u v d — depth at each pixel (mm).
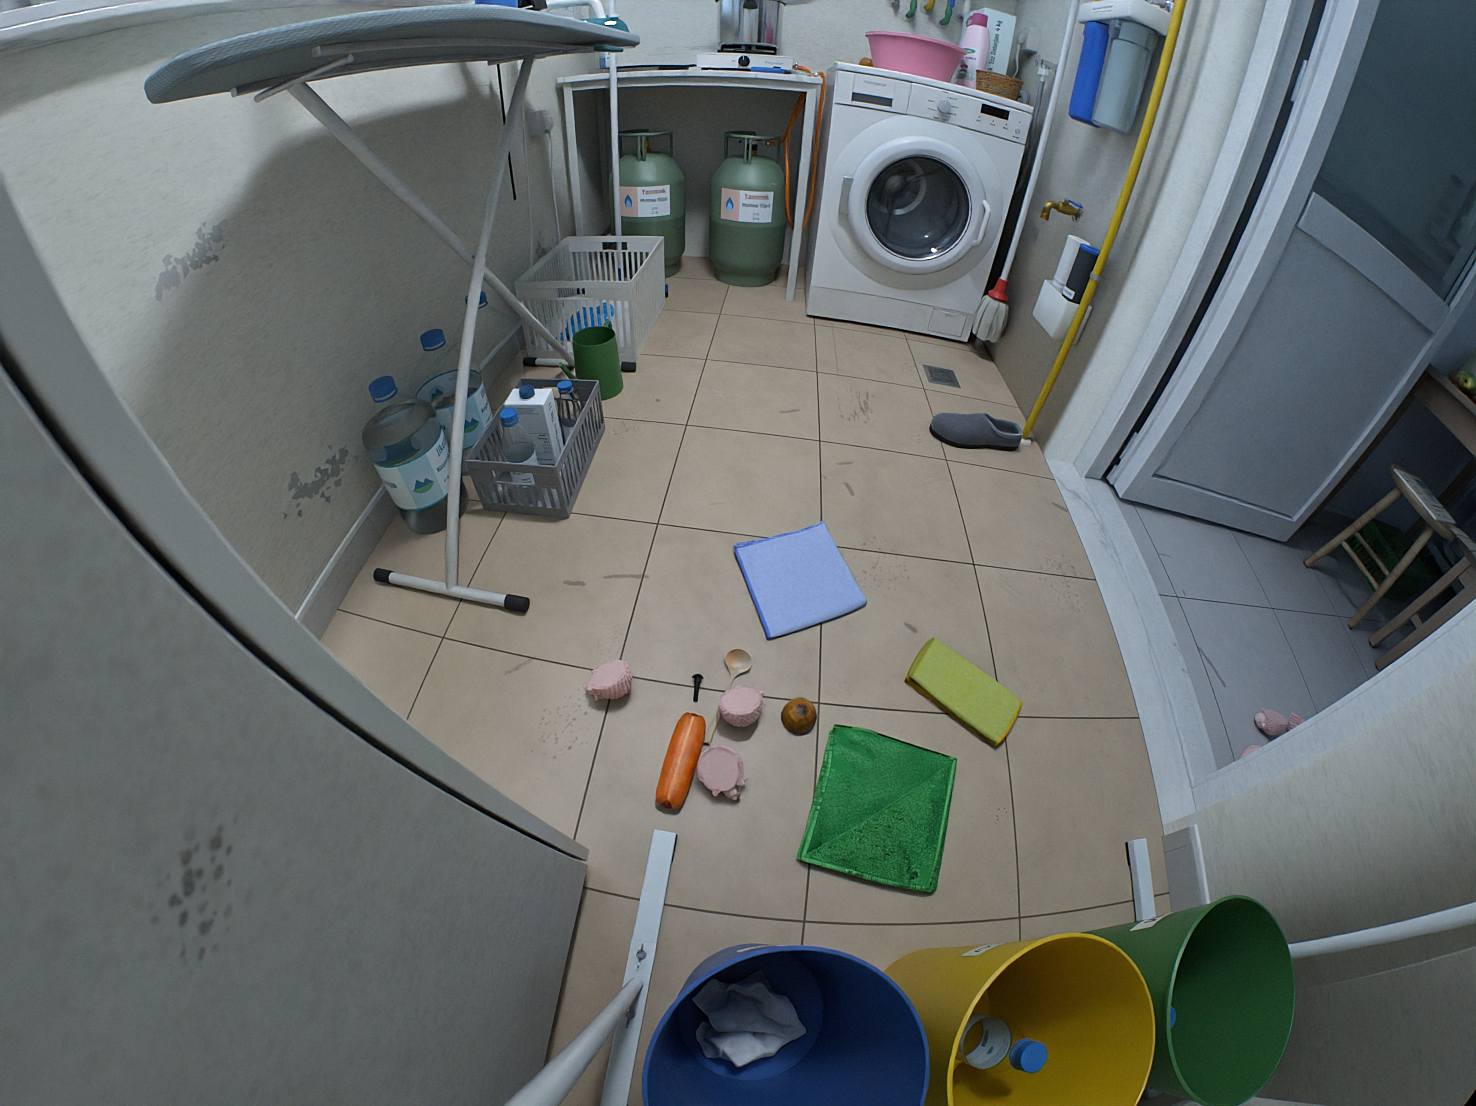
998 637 837
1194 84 468
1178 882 482
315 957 118
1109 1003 271
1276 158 440
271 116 446
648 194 1580
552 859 408
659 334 1543
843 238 1418
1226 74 413
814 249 1501
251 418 592
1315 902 245
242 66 229
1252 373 731
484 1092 231
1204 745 640
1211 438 885
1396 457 788
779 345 1511
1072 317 987
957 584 917
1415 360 471
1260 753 470
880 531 1005
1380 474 860
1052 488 1116
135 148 270
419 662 781
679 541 976
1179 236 687
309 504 751
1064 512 1060
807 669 801
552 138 1350
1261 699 691
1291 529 955
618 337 1369
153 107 266
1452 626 191
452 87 822
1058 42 867
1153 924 328
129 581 71
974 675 762
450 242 713
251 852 102
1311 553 986
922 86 1016
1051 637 833
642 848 611
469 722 718
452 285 1071
